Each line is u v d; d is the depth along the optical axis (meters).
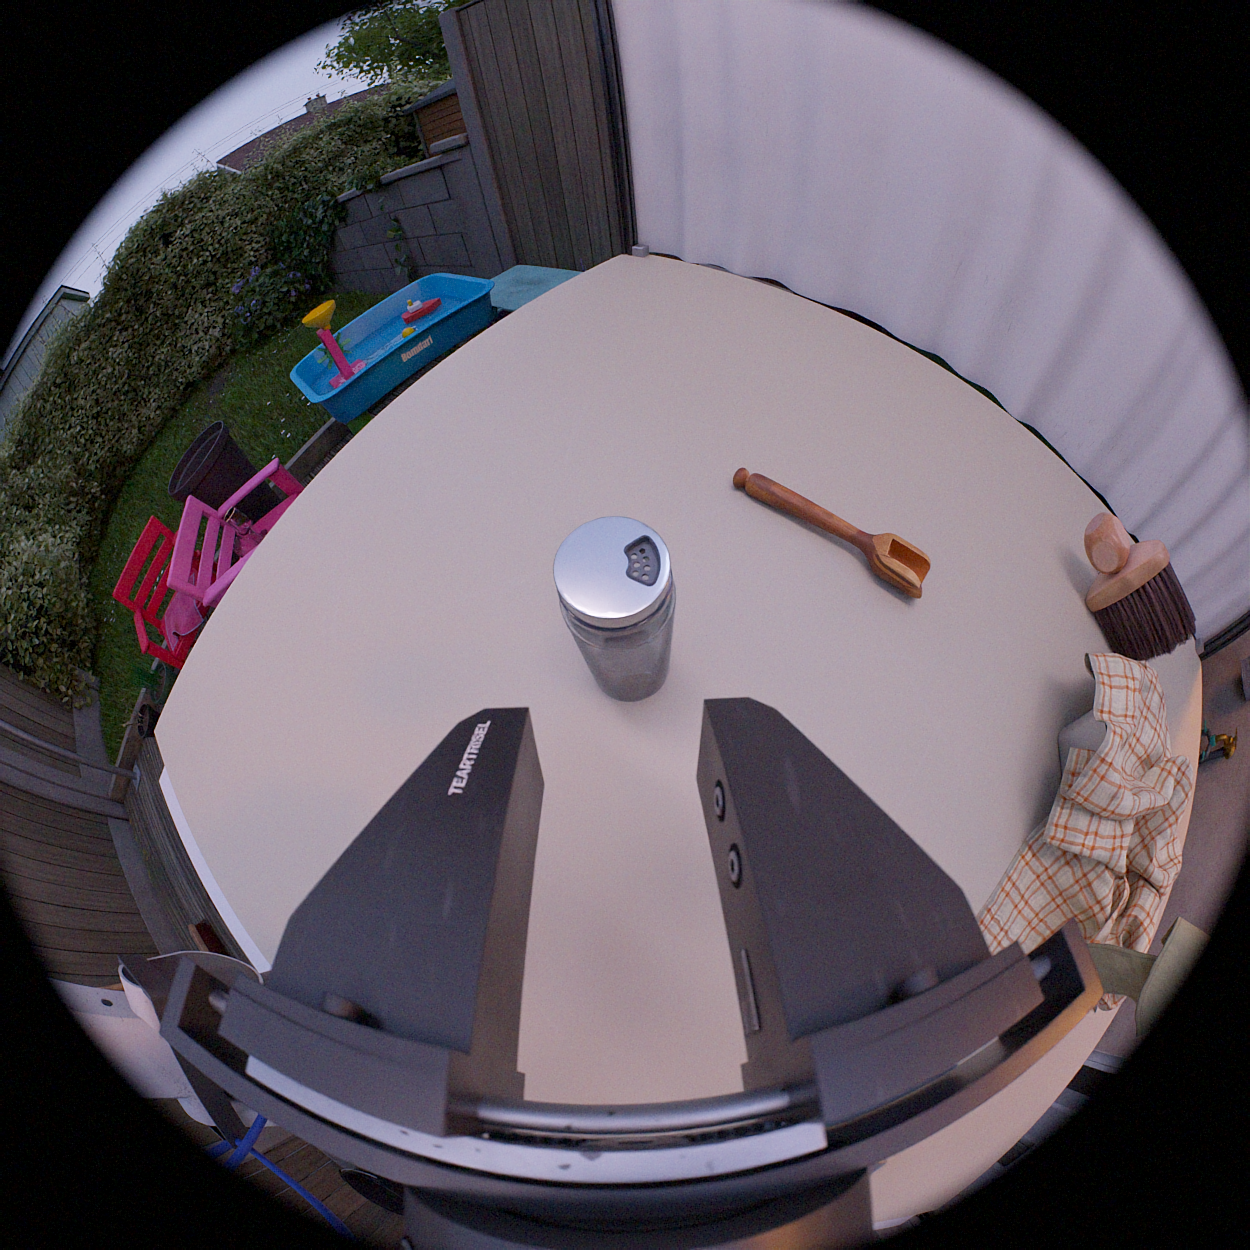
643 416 0.343
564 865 0.225
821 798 0.067
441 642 0.282
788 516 0.297
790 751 0.078
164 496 1.743
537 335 0.411
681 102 0.221
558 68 0.452
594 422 0.345
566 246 1.294
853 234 0.305
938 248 0.243
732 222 0.382
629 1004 0.189
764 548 0.288
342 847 0.233
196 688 0.289
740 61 0.128
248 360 2.254
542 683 0.267
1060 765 0.201
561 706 0.260
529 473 0.329
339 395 0.905
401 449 0.359
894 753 0.230
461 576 0.300
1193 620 0.105
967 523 0.285
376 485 0.345
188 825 0.236
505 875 0.062
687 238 0.435
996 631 0.249
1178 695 0.176
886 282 0.340
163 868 0.850
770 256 0.413
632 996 0.191
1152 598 0.150
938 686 0.241
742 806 0.067
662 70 0.177
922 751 0.228
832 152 0.210
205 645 0.305
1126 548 0.170
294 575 0.319
